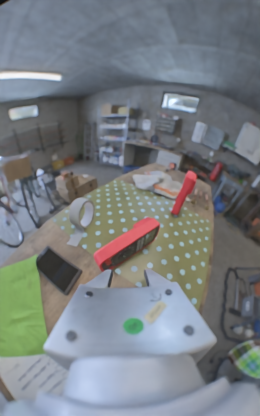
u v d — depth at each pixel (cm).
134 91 121.3
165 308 5.6
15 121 83.0
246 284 101.9
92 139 247.5
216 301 89.0
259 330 51.2
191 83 67.8
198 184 74.3
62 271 22.1
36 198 159.4
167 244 32.8
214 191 199.8
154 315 5.1
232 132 104.8
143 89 113.0
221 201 175.0
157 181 52.3
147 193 50.1
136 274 25.8
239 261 126.9
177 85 85.4
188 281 25.8
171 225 38.3
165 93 108.4
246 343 16.1
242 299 88.4
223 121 100.3
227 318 75.4
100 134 240.4
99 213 37.4
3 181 83.6
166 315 5.1
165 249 31.5
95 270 25.1
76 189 131.8
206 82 52.4
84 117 209.1
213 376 36.1
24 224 117.4
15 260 20.9
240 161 130.9
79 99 160.9
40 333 12.2
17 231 107.3
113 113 164.2
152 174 58.6
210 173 179.5
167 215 41.6
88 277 23.7
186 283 25.4
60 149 245.9
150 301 6.4
